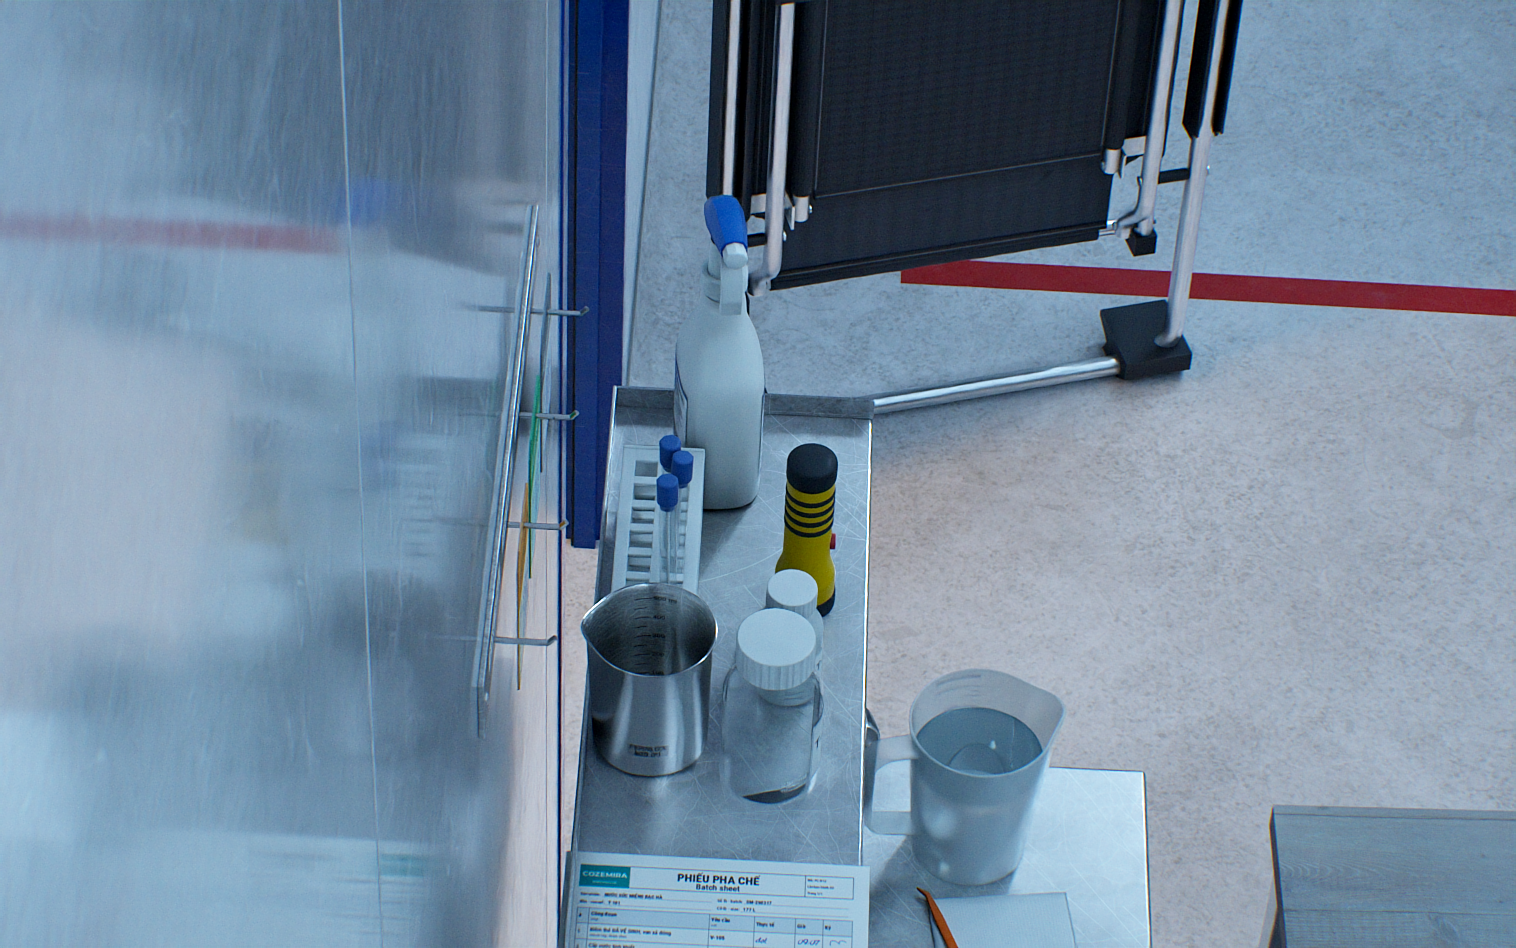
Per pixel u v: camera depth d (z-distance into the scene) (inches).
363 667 67.71
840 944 109.26
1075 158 190.14
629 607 112.82
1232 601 189.35
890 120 185.25
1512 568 191.52
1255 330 202.52
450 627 87.03
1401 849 141.62
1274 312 203.51
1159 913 176.05
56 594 37.27
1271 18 220.20
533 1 104.50
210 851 49.14
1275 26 219.72
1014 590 189.34
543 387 108.32
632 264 191.67
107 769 40.80
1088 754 182.37
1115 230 195.92
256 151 50.11
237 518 50.17
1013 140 188.23
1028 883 131.32
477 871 100.17
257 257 50.78
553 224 119.98
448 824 89.37
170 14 42.35
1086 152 190.05
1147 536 192.13
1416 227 208.50
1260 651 187.18
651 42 202.47
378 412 68.07
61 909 38.37
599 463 187.01
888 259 193.06
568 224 176.75
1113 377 199.73
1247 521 193.08
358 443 65.13
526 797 121.41
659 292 202.41
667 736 112.04
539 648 124.61
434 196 77.07
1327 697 185.31
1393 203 209.76
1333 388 199.77
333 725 63.22
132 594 41.90
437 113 76.72
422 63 72.88
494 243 94.64
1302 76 216.79
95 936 40.51
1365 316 203.56
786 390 198.22
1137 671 186.03
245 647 51.62
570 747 181.54
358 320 63.89
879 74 183.10
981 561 190.58
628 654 114.15
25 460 35.32
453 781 90.26
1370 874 140.78
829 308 202.48
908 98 184.60
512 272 101.89
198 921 48.32
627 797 112.66
